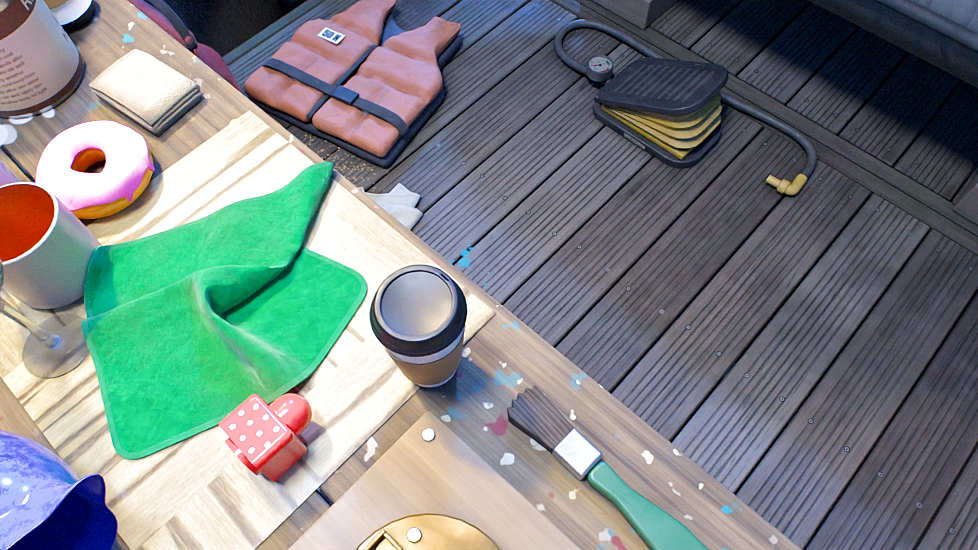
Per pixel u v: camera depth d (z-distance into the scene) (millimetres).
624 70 1693
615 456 509
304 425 498
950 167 1613
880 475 1277
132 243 603
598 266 1507
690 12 1883
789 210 1565
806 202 1574
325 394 537
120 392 539
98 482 430
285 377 528
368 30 1763
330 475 508
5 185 542
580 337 1428
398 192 1603
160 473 510
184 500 500
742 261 1504
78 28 747
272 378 526
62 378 549
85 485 429
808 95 1730
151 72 680
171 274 589
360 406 532
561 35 1823
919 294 1455
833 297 1457
